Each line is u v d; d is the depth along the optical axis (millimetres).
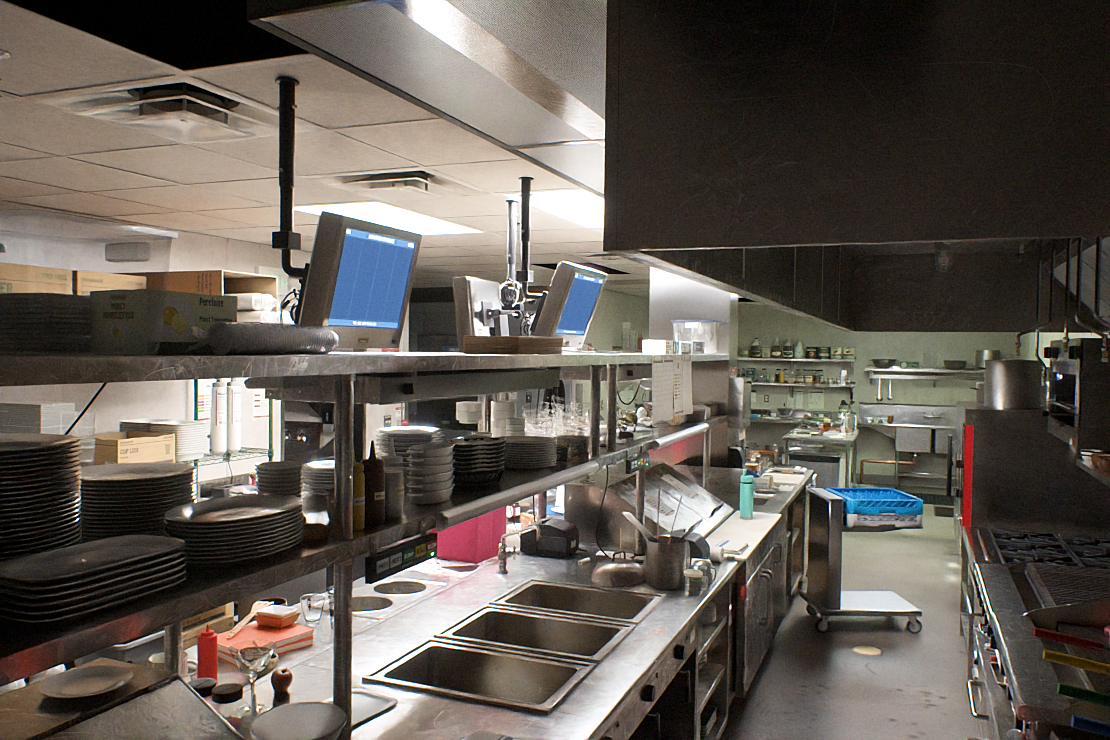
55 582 1340
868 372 12668
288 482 2152
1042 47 1100
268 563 1733
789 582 6223
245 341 1646
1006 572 3838
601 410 10340
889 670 5208
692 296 5982
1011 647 2772
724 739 4254
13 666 1214
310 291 2228
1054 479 4820
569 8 1501
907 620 6187
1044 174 1102
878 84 1174
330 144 3068
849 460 10683
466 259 7018
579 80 1904
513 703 2362
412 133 2894
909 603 6031
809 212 1212
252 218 4898
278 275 6231
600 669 2654
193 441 4757
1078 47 1085
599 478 4628
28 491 1489
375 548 2022
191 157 3316
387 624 3056
